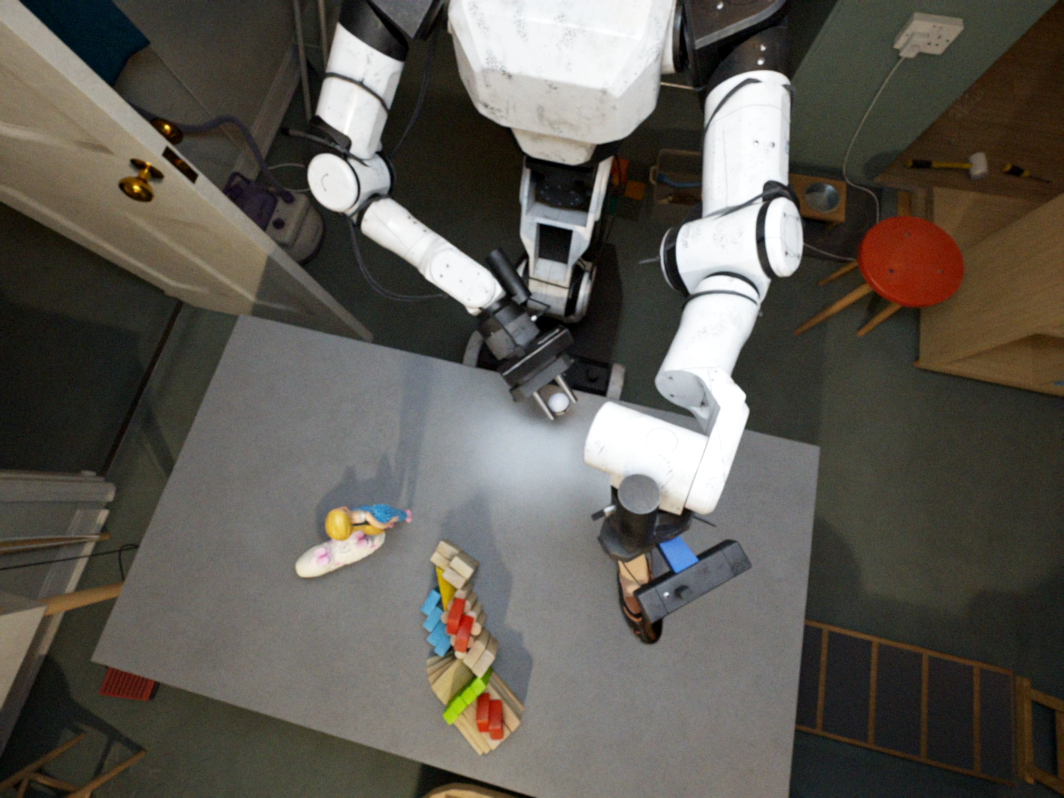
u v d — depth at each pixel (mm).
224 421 936
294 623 837
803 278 1865
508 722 738
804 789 1120
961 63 1459
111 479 1727
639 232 1936
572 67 526
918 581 1573
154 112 1575
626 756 773
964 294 1528
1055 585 1559
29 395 1819
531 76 542
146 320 1889
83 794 1312
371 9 553
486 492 888
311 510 887
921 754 1392
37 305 1918
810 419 1721
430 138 2082
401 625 832
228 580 859
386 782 1463
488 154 2053
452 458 906
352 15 561
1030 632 1526
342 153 644
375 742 787
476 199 1996
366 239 1959
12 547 1230
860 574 1583
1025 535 1601
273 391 949
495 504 882
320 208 2003
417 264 732
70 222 1290
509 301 739
